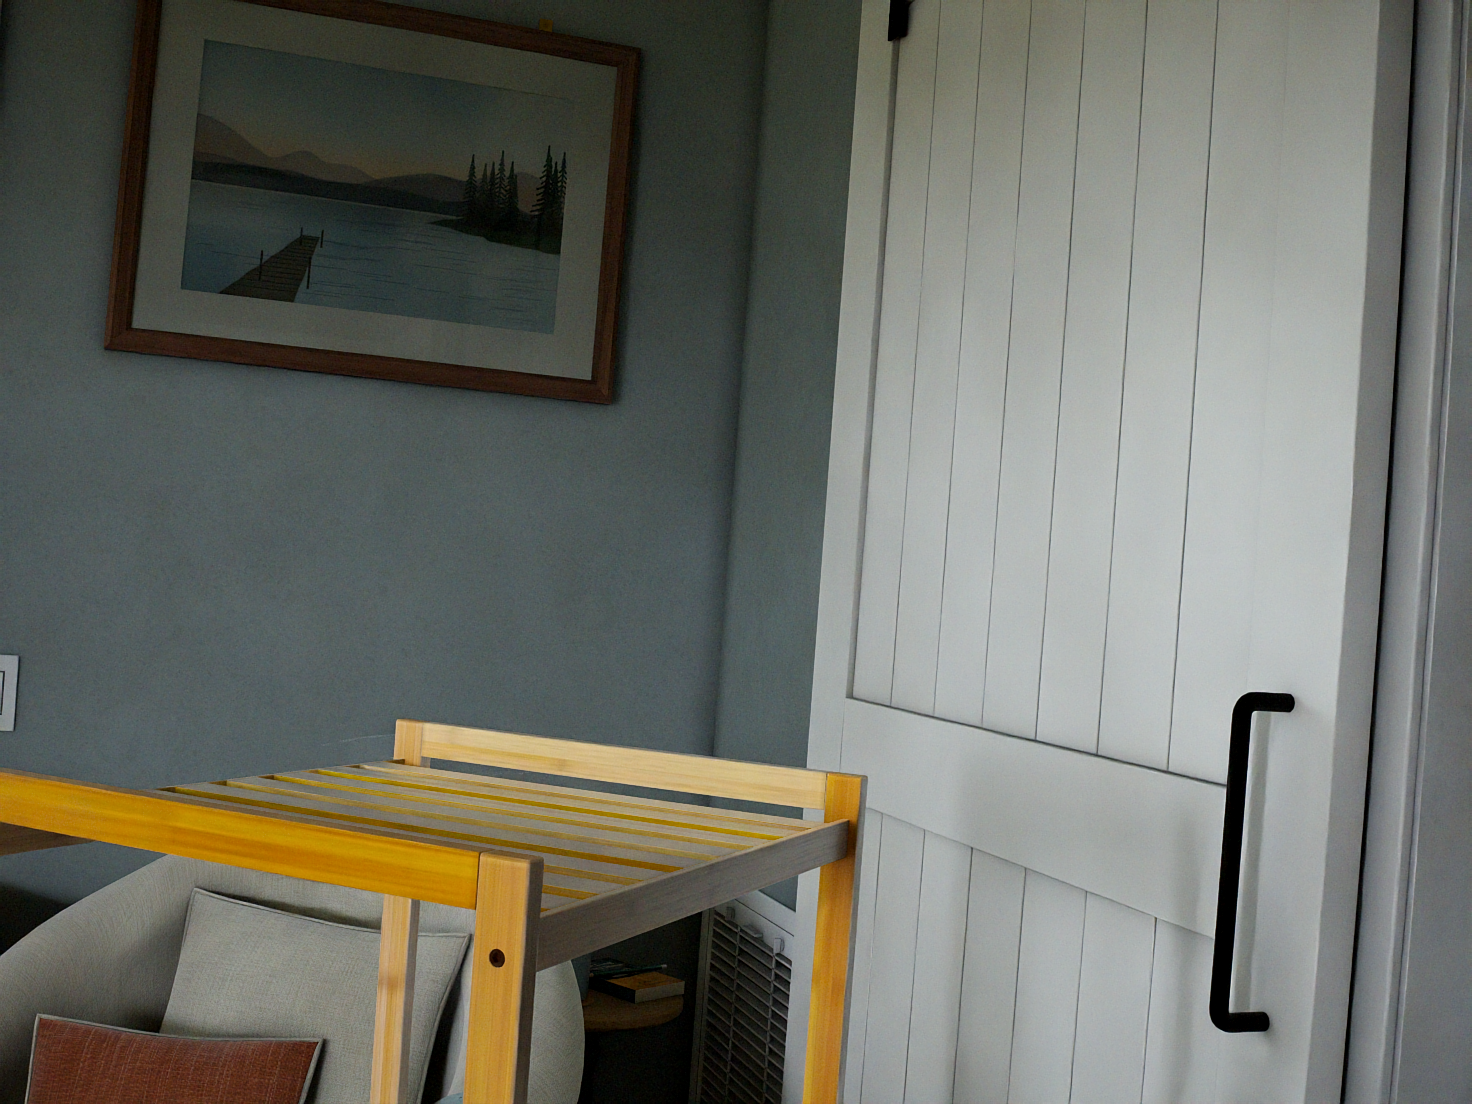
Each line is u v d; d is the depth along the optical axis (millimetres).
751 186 2846
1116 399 1627
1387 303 1289
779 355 2674
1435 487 1271
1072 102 1749
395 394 2648
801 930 2254
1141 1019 1505
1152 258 1584
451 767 2685
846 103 2483
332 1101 1900
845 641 2187
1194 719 1467
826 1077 949
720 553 2835
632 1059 2793
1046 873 1665
